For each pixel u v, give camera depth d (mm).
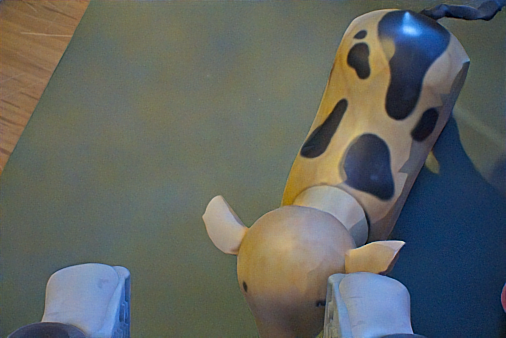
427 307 323
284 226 251
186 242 335
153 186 340
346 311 204
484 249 326
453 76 281
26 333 192
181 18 354
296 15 350
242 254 255
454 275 325
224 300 329
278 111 343
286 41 348
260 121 342
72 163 344
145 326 329
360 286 209
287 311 250
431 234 328
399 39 279
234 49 349
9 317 334
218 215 262
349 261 251
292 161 338
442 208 330
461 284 324
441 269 325
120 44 353
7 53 357
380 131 278
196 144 342
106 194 341
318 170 275
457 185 331
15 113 351
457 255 326
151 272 333
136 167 342
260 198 336
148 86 349
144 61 351
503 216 328
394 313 204
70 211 341
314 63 346
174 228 336
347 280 211
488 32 343
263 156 339
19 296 335
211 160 341
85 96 350
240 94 345
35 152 347
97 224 339
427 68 278
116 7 357
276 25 350
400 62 278
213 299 329
